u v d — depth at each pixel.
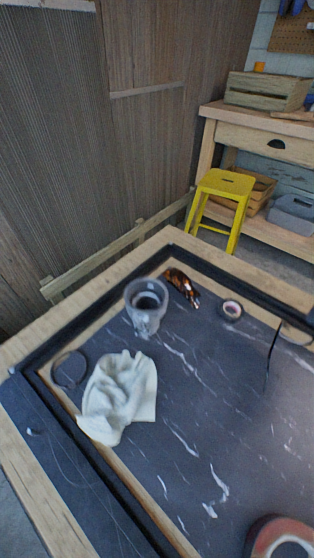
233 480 0.295
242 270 0.561
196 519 0.270
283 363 0.402
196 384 0.374
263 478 0.297
